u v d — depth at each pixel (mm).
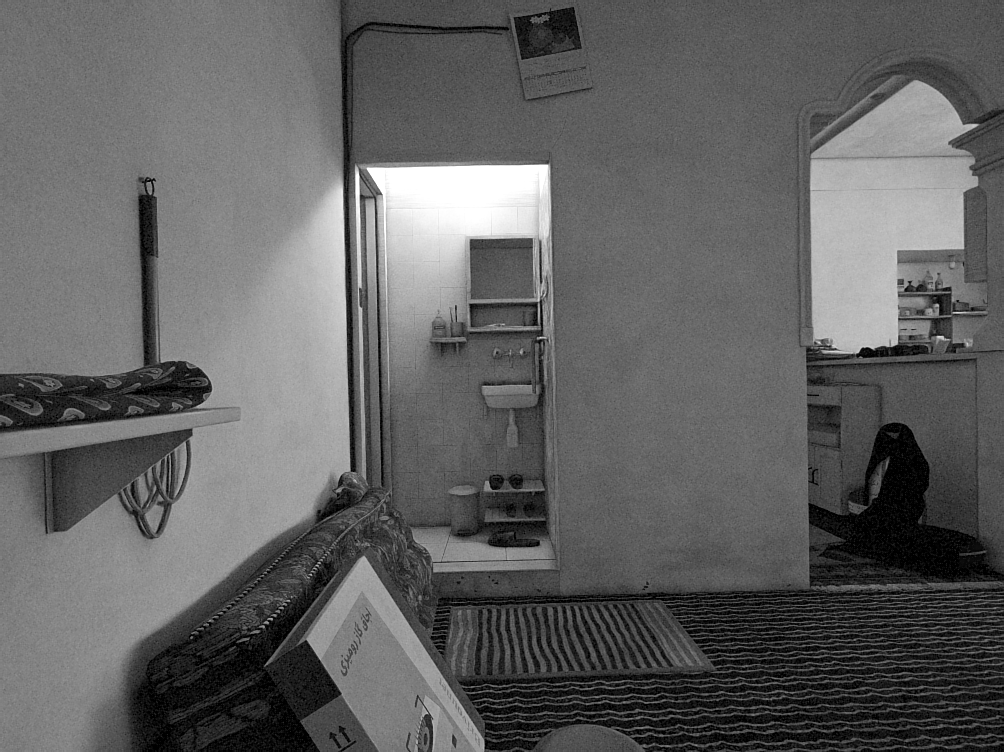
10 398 492
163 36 1011
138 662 905
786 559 2255
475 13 2213
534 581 2245
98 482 737
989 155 2389
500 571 2239
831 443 3333
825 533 2996
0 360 667
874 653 1735
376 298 2861
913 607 2064
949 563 2370
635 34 2221
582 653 1770
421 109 2216
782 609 2071
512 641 1861
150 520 944
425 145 2218
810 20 2228
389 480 2898
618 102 2224
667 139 2228
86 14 820
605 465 2242
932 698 1491
